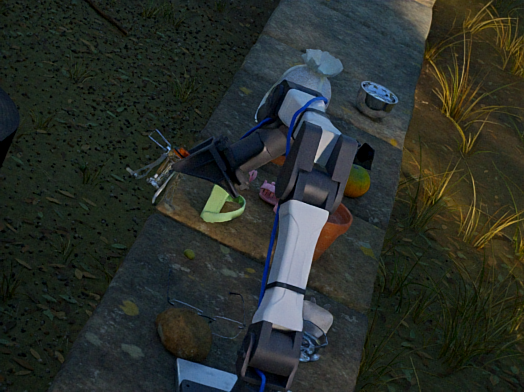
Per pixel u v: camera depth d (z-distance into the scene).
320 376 2.268
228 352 2.210
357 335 2.435
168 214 2.526
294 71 3.026
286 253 2.036
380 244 2.788
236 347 2.233
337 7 3.997
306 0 3.926
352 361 2.353
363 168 2.906
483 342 3.975
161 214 2.525
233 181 2.382
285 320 2.011
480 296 4.484
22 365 3.134
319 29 3.759
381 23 4.051
